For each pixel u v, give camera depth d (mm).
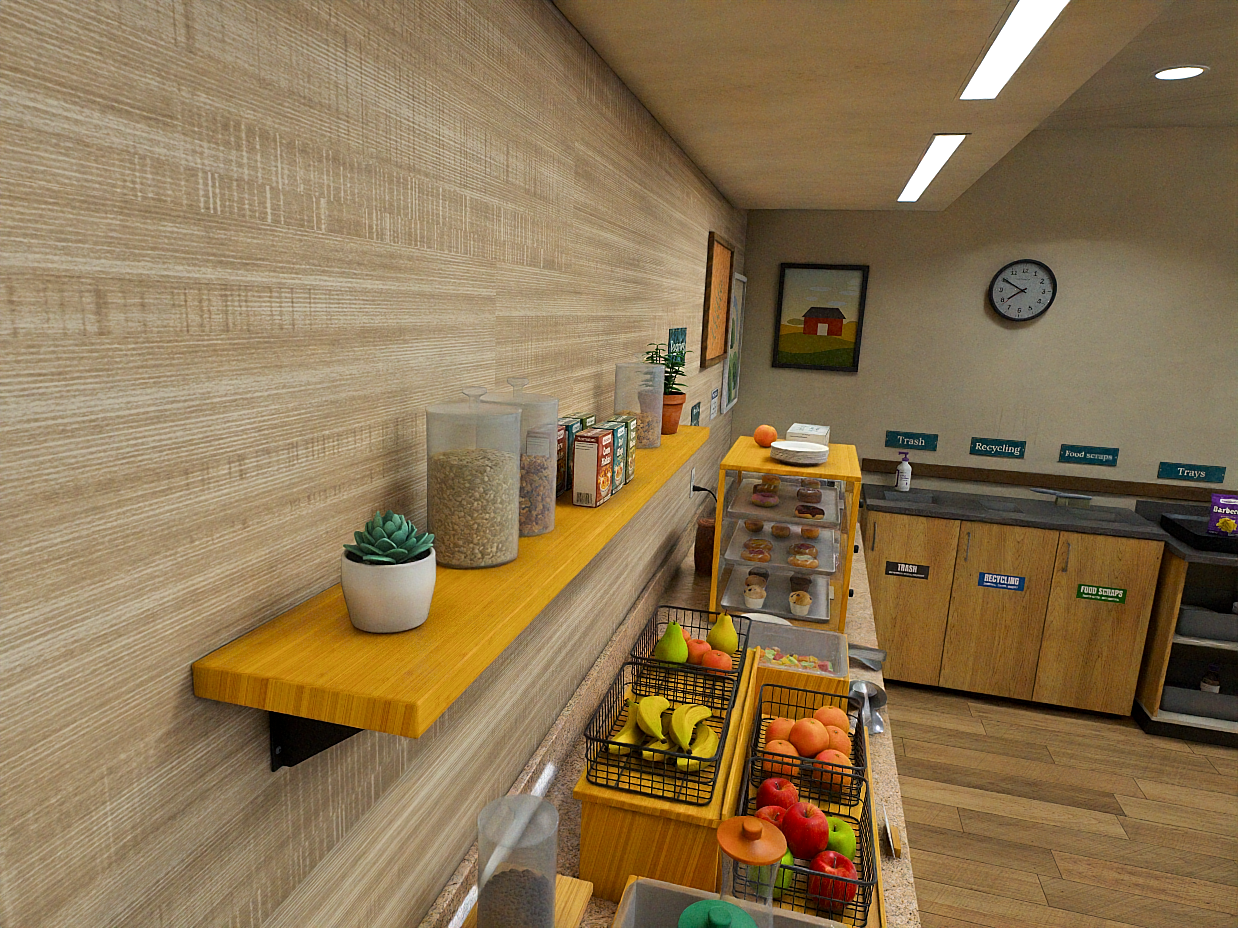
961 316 4000
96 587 536
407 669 628
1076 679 3724
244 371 652
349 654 650
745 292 4199
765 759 1448
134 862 592
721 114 1874
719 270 3257
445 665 638
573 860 1356
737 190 3046
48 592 503
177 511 598
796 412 4304
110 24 508
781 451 2312
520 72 1136
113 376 533
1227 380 3759
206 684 624
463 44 963
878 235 4027
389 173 833
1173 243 3709
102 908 568
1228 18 2344
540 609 828
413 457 940
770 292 4217
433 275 945
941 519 3741
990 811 3020
